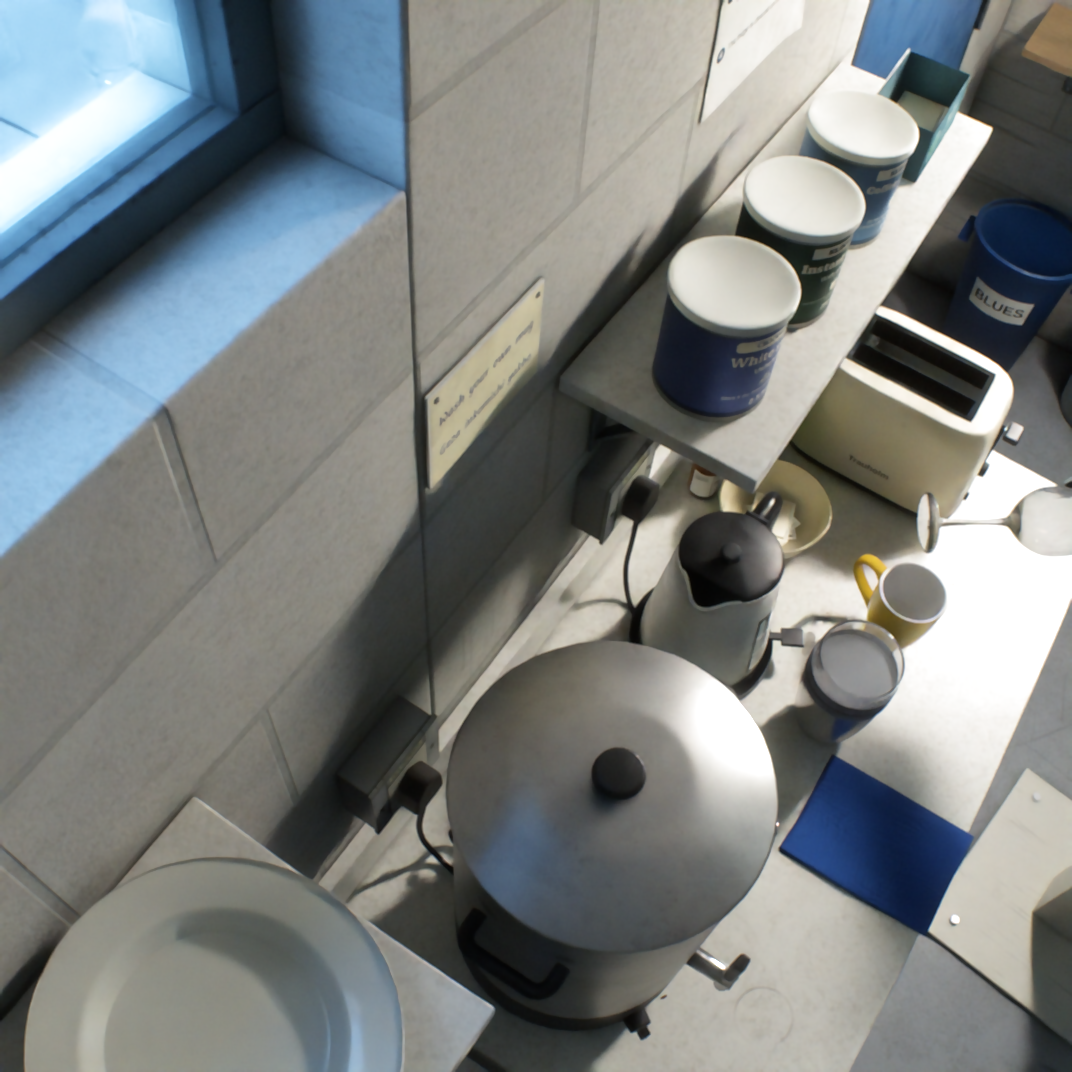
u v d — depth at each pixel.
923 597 1.435
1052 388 2.937
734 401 0.988
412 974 0.740
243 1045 0.690
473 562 1.097
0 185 0.527
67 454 0.531
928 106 1.258
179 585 0.647
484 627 1.246
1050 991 2.063
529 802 0.885
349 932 0.720
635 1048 1.178
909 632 1.381
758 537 1.279
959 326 2.855
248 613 0.741
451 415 0.853
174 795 0.779
